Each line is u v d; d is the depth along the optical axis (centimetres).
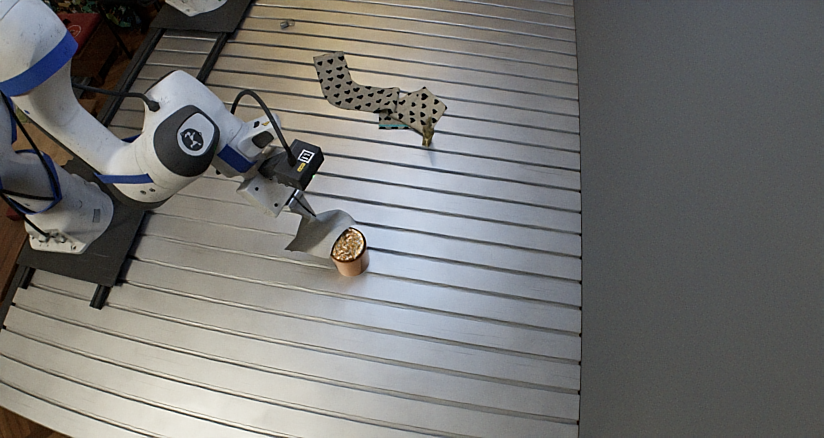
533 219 97.2
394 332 87.2
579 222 97.0
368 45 120.8
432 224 96.5
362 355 85.2
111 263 89.0
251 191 68.7
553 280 91.0
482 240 94.9
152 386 80.7
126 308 88.6
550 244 94.6
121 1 194.2
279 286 91.2
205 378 81.7
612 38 91.8
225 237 94.8
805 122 35.0
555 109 111.2
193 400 79.8
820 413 28.0
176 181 56.2
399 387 81.5
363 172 102.4
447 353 84.3
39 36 41.1
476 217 97.6
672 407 50.1
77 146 53.5
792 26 36.9
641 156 70.9
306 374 82.4
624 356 65.8
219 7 124.8
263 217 97.0
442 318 87.3
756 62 42.9
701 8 55.4
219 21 122.0
